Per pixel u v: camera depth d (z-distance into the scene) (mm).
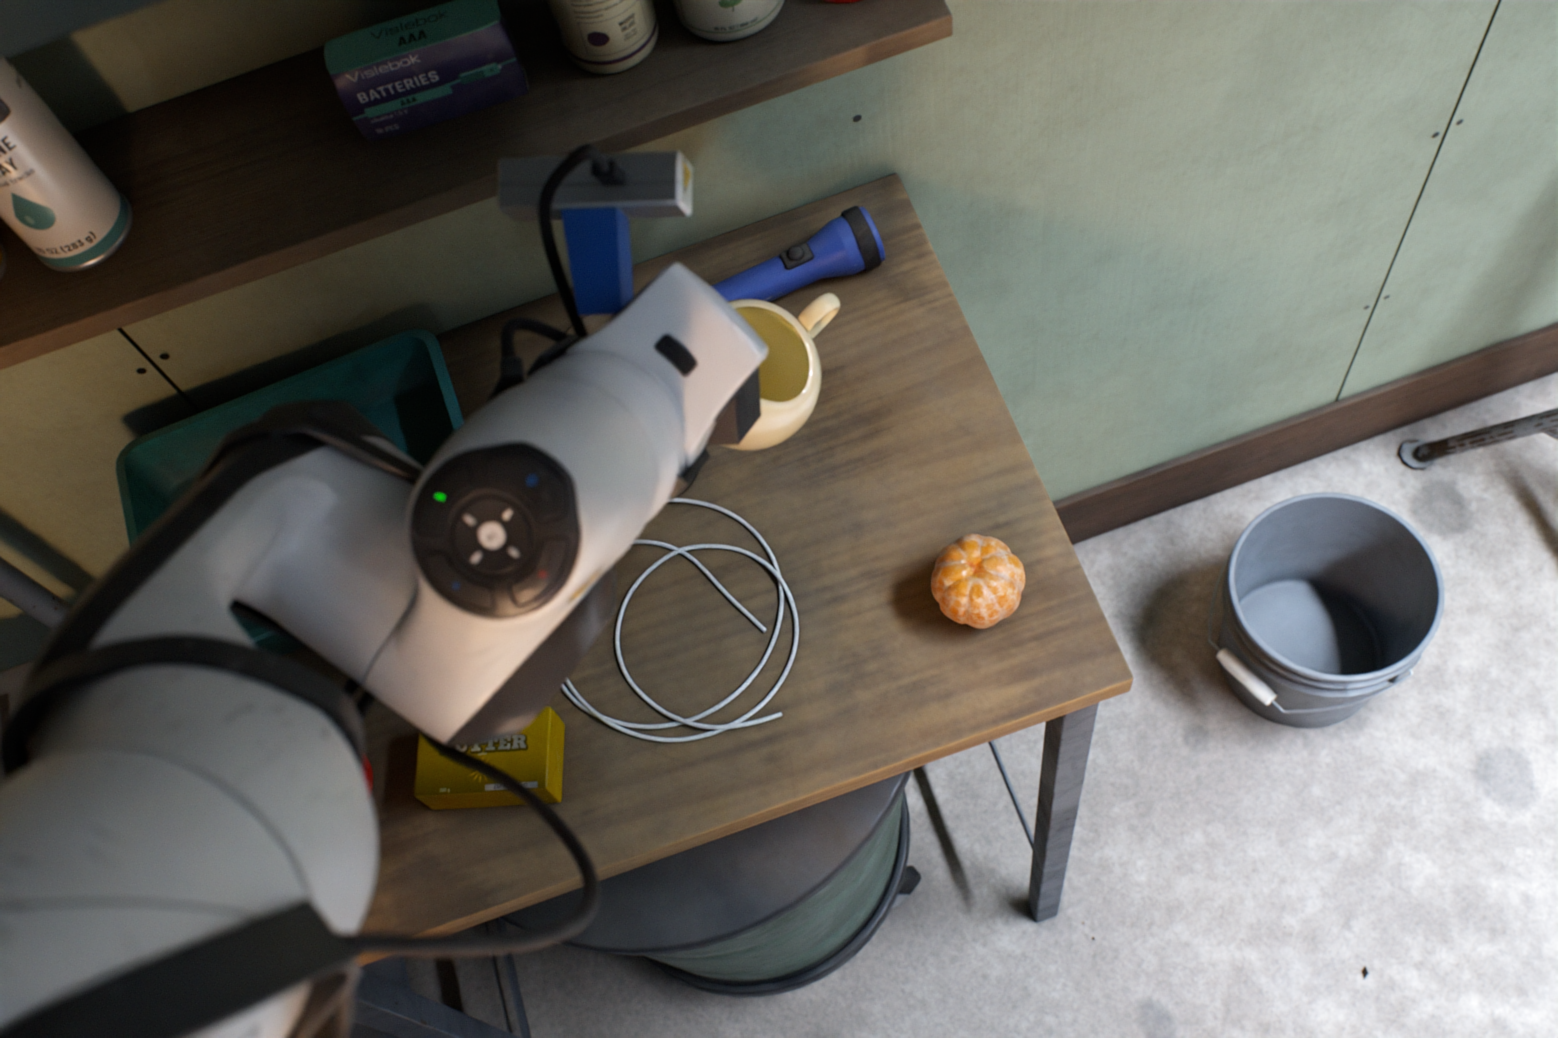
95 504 1312
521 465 562
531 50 937
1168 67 1253
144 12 905
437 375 1161
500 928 1747
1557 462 2011
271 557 614
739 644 1089
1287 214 1512
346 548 620
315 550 619
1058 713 1049
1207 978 1787
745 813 1033
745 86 898
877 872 1561
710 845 1214
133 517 1144
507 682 626
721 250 1249
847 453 1146
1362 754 1877
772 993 1748
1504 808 1824
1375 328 1798
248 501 579
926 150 1248
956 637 1067
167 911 363
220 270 895
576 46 898
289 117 942
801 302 1214
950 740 1034
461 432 578
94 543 1361
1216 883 1834
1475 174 1560
